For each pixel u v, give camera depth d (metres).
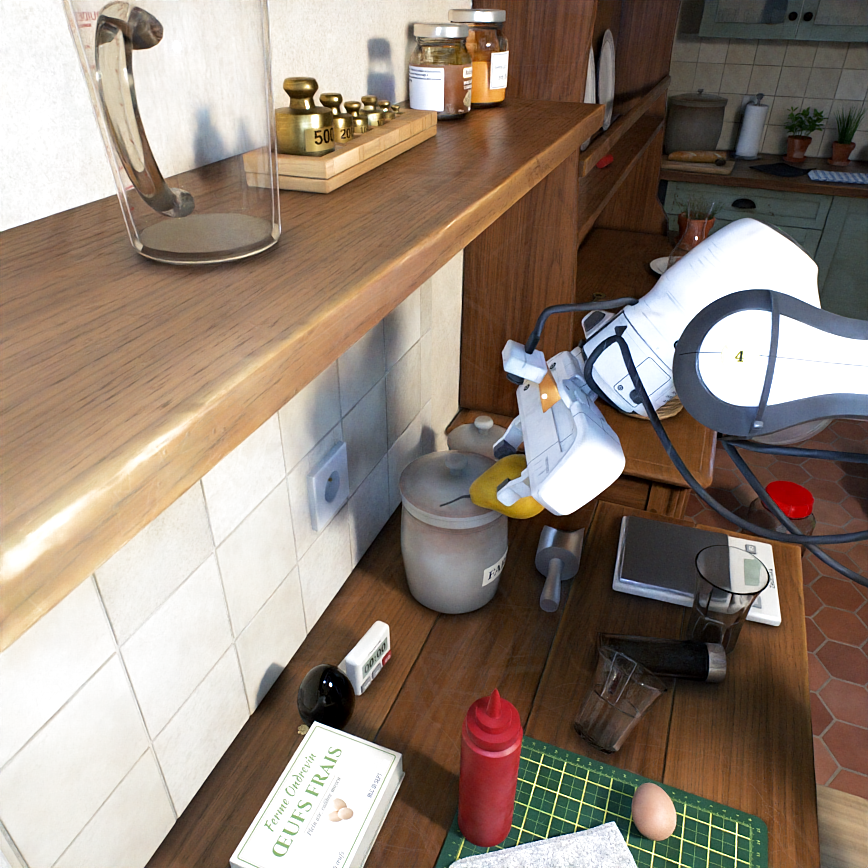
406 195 0.488
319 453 0.845
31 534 0.189
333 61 0.716
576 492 0.584
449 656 0.899
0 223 0.417
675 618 0.955
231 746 0.791
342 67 0.734
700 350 0.475
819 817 0.928
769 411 0.456
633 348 0.586
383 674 0.875
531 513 0.684
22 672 0.489
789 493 2.204
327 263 0.370
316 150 0.496
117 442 0.226
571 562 0.990
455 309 1.249
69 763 0.552
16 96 0.410
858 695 1.915
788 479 2.746
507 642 0.919
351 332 0.339
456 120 0.752
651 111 2.163
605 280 1.980
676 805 0.736
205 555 0.666
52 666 0.514
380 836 0.709
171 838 0.706
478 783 0.641
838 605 2.191
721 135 3.609
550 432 0.633
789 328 0.449
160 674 0.640
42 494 0.203
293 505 0.811
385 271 0.363
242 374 0.266
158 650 0.630
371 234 0.413
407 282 0.391
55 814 0.549
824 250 3.186
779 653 0.907
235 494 0.693
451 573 0.903
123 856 0.644
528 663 0.891
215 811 0.729
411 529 0.905
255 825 0.648
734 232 0.556
